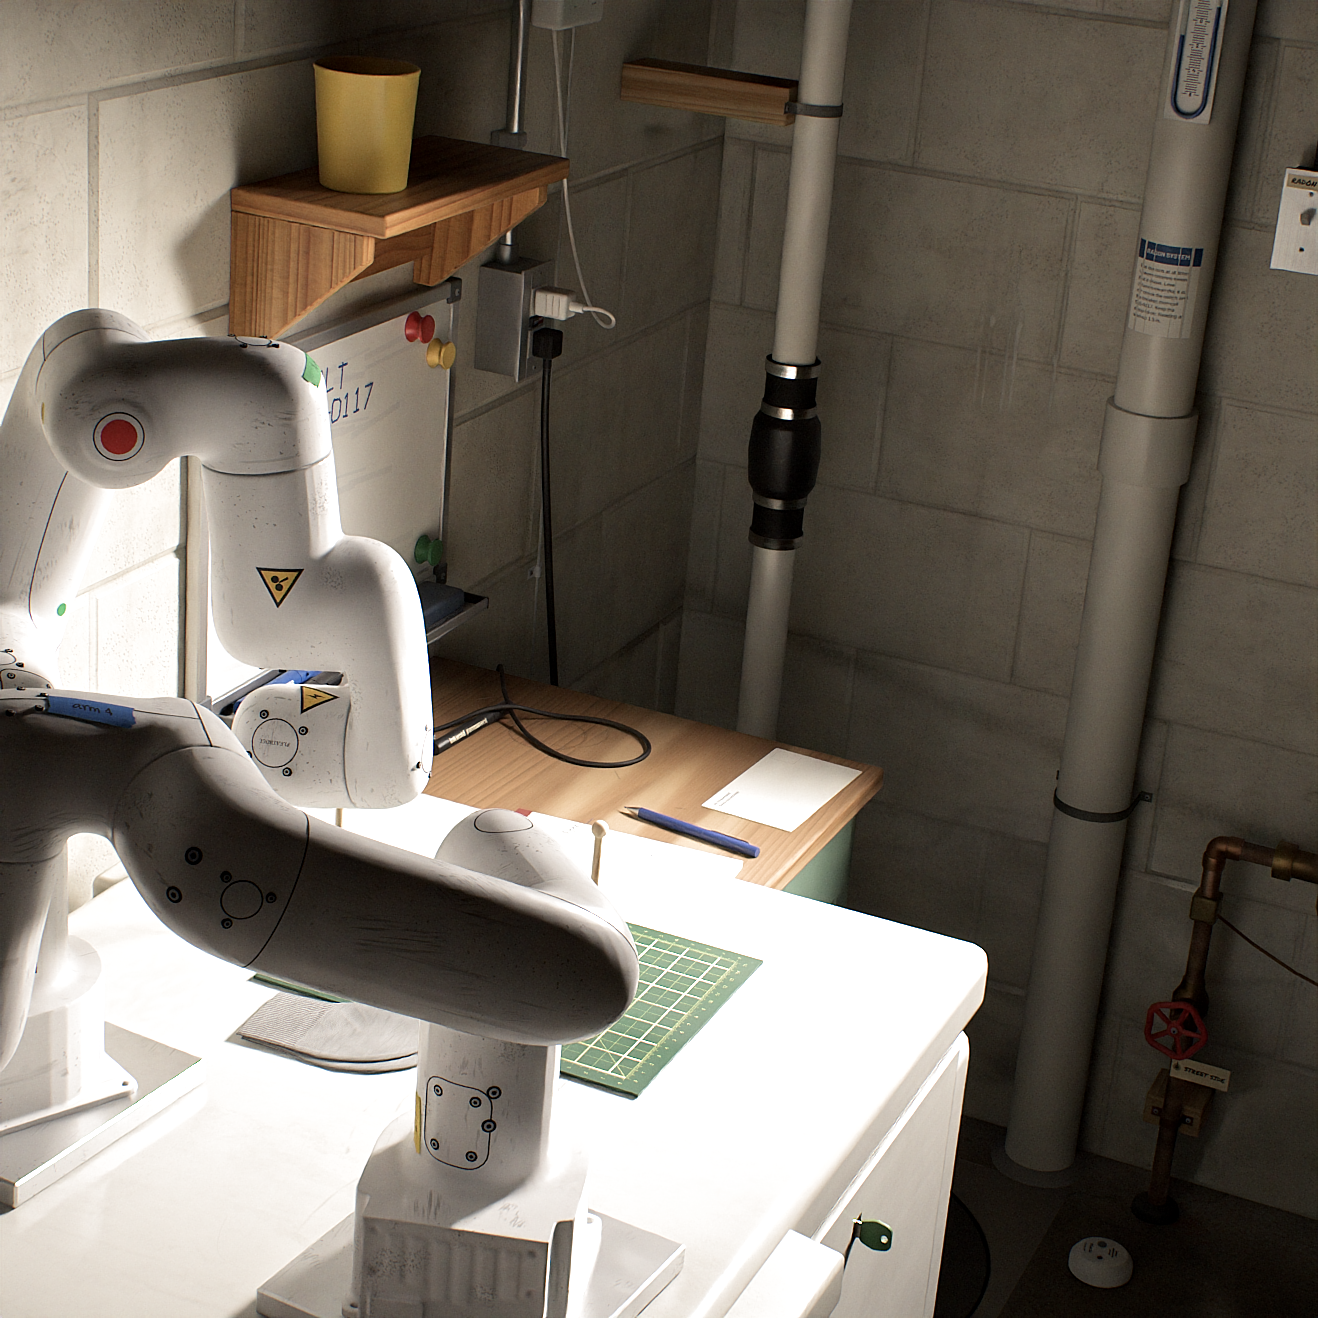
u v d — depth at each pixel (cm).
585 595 306.0
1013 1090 329.2
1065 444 308.1
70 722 126.9
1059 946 317.5
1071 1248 315.3
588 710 260.5
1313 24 282.4
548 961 129.5
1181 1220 323.0
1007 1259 312.1
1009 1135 330.3
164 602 222.6
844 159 308.8
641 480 314.2
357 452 245.4
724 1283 155.6
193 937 122.4
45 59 191.9
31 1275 150.3
